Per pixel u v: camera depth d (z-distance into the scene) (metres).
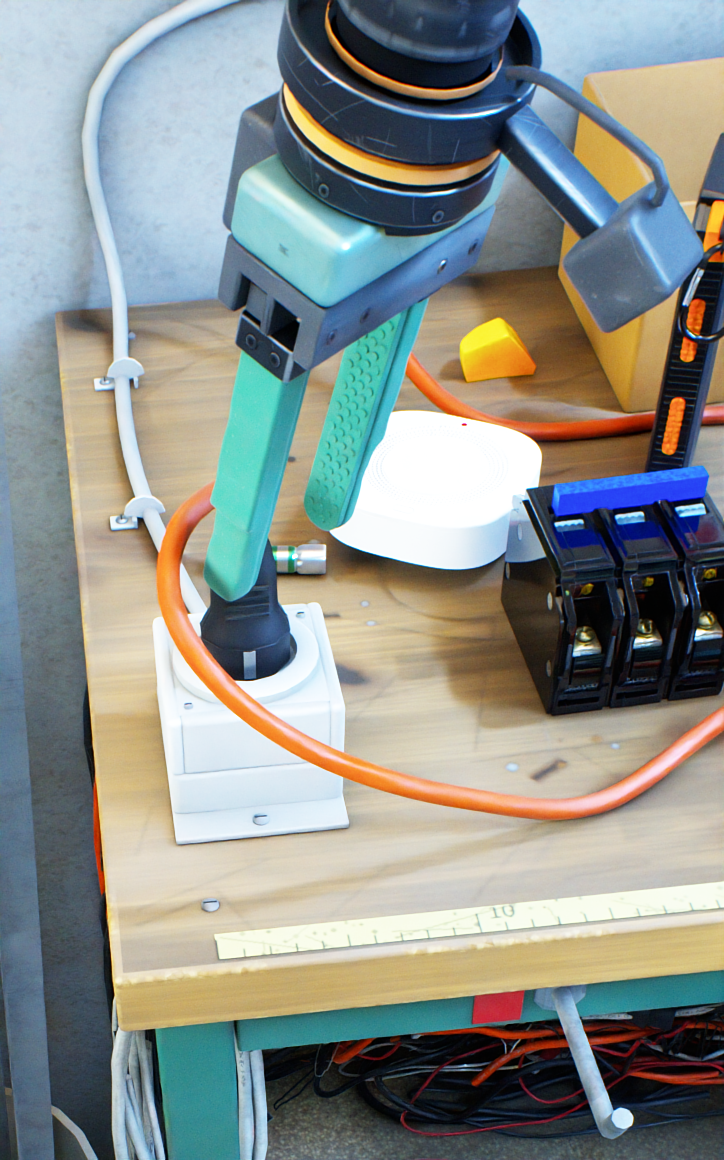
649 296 0.450
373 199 0.462
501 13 0.439
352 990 0.636
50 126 0.899
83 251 0.946
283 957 0.623
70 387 0.907
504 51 0.469
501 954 0.630
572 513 0.691
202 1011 0.635
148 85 0.890
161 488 0.840
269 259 0.480
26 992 1.026
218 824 0.669
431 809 0.676
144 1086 0.841
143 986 0.621
